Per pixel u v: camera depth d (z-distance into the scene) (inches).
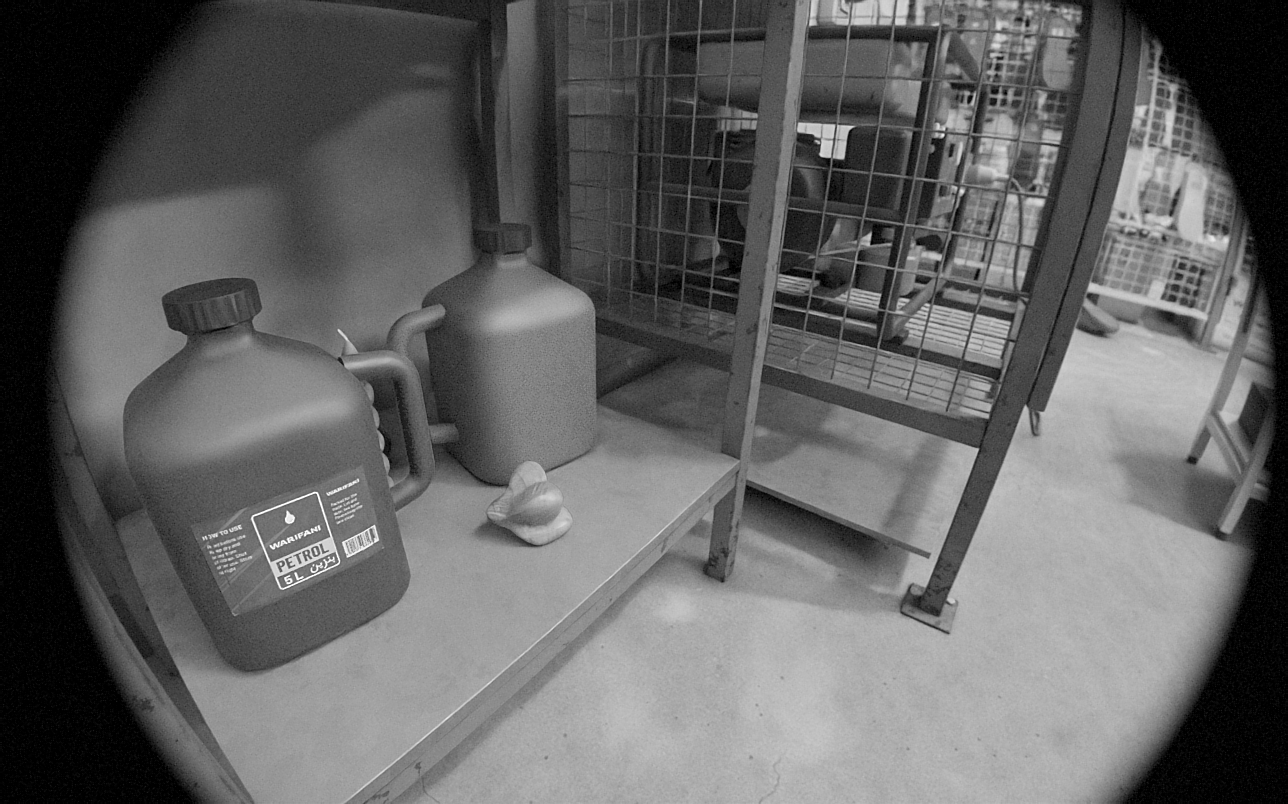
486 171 29.90
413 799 18.74
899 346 33.48
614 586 19.67
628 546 20.48
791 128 20.27
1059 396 56.41
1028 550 33.33
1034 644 26.43
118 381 19.17
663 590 29.56
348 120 24.06
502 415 21.75
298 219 23.69
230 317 12.52
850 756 21.25
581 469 25.03
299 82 21.66
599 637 26.52
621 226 40.32
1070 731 21.67
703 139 48.86
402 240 28.46
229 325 12.54
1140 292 85.29
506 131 29.03
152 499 11.14
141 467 10.86
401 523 20.96
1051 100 84.37
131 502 20.62
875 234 41.94
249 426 12.19
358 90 23.94
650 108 33.50
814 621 27.97
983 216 99.75
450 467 24.67
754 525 34.95
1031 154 82.36
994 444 23.48
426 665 15.28
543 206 35.92
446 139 28.65
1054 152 152.22
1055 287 20.00
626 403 42.95
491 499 22.69
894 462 36.66
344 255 26.09
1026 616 28.23
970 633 27.24
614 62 36.94
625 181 41.90
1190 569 31.11
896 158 27.45
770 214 21.22
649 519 21.98
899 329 32.30
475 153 30.44
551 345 21.98
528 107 32.37
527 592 18.16
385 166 26.36
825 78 28.42
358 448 14.41
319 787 11.65
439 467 24.63
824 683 24.55
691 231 51.86
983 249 102.81
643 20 35.38
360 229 26.35
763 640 26.77
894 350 33.76
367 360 16.43
